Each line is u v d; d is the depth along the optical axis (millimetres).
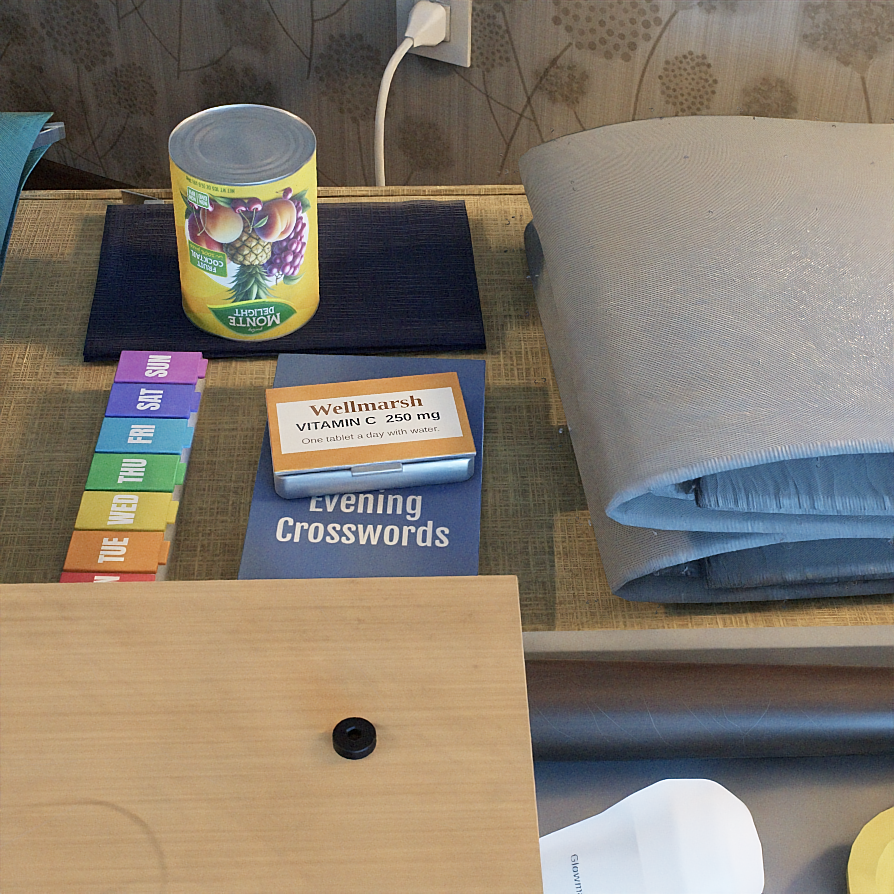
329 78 1481
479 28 1373
